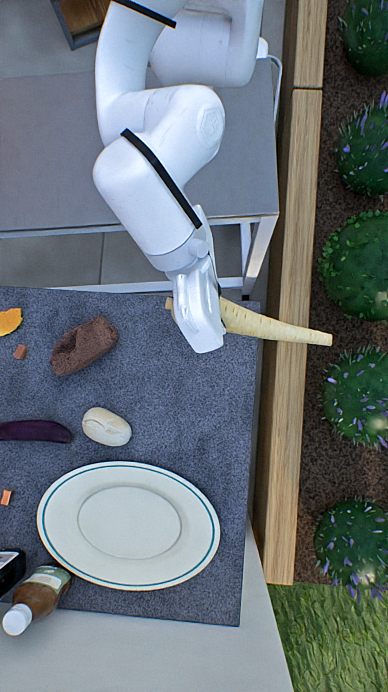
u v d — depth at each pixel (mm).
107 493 934
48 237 1907
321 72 1472
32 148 1002
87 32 1944
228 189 974
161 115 439
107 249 1891
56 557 914
